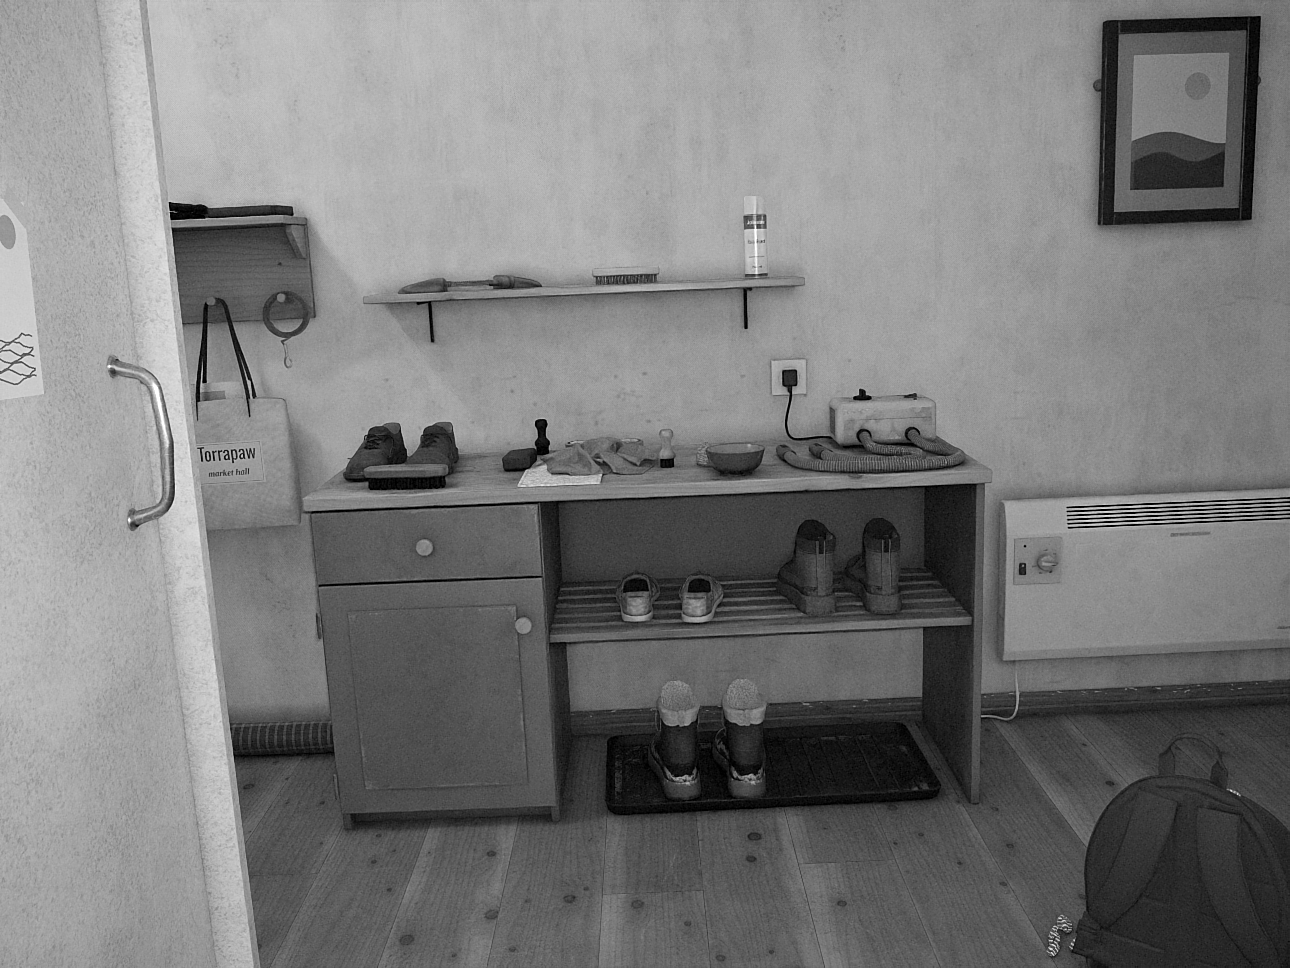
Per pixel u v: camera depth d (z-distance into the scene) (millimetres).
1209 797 1729
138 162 1057
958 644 2582
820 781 2658
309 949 2087
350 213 2744
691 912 2158
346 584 2415
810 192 2740
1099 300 2792
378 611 2412
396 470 2406
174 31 2661
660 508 2849
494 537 2387
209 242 2737
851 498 2847
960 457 2421
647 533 2861
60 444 938
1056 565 2833
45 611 903
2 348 856
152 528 1107
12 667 852
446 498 2368
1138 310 2797
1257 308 2797
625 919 2145
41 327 915
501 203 2741
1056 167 2731
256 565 2910
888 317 2797
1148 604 2856
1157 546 2827
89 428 989
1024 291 2787
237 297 2763
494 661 2434
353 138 2710
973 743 2499
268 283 2757
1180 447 2863
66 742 926
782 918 2126
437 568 2399
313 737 2902
